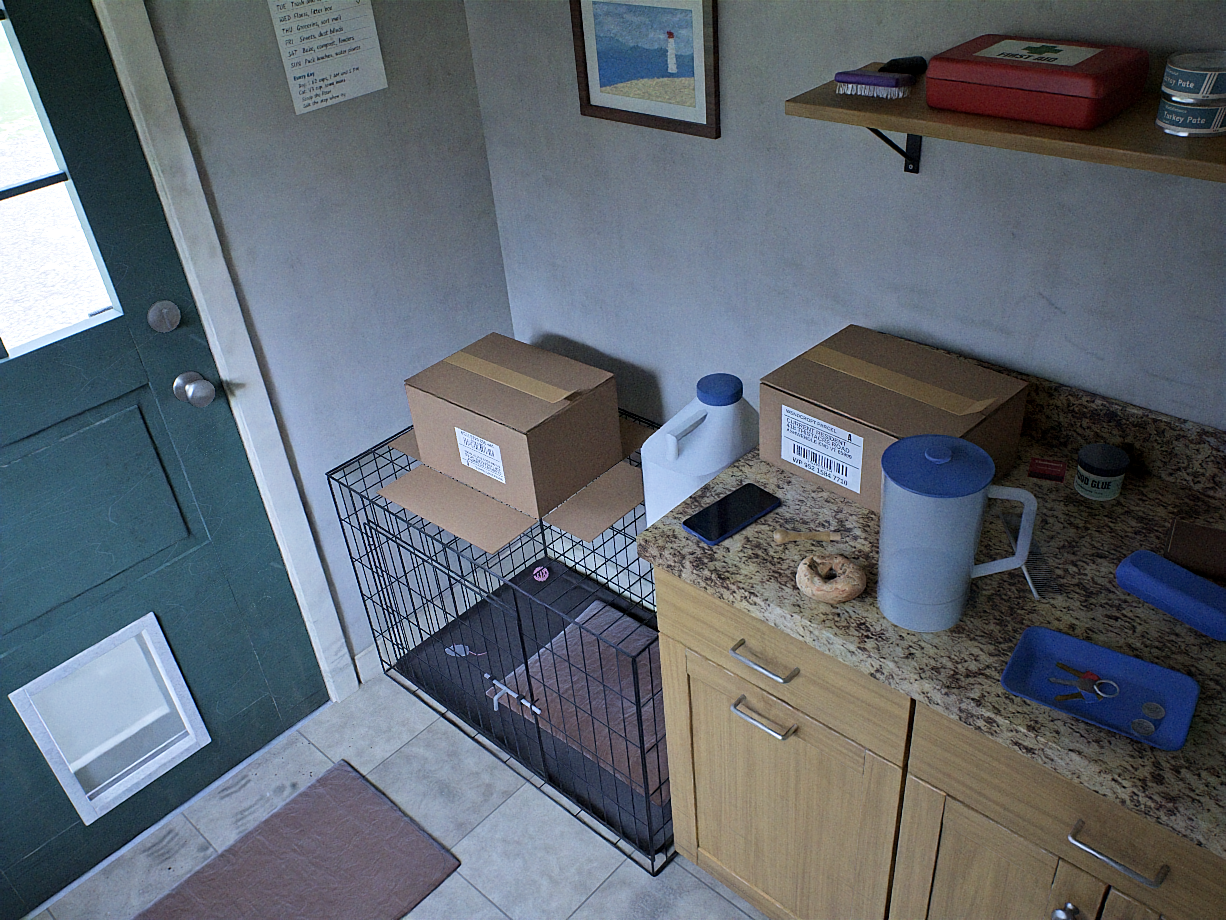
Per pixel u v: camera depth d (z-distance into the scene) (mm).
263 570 2248
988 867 1388
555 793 2260
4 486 1783
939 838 1426
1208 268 1384
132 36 1670
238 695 2315
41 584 1892
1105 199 1433
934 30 1486
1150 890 1197
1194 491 1519
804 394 1548
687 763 1804
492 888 2080
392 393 2345
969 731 1279
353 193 2091
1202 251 1379
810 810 1620
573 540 2781
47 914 2114
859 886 1613
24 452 1795
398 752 2393
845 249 1770
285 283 2046
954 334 1701
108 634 2023
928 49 1505
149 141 1748
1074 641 1265
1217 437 1461
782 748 1592
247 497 2153
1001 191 1531
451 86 2179
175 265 1869
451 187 2270
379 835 2194
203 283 1904
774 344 1986
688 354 2167
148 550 2030
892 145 1535
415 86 2113
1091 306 1519
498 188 2341
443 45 2130
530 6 2008
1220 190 1329
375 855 2157
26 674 1925
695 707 1711
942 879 1470
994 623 1328
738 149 1826
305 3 1875
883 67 1406
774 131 1756
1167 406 1512
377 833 2199
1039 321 1587
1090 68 1210
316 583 2351
